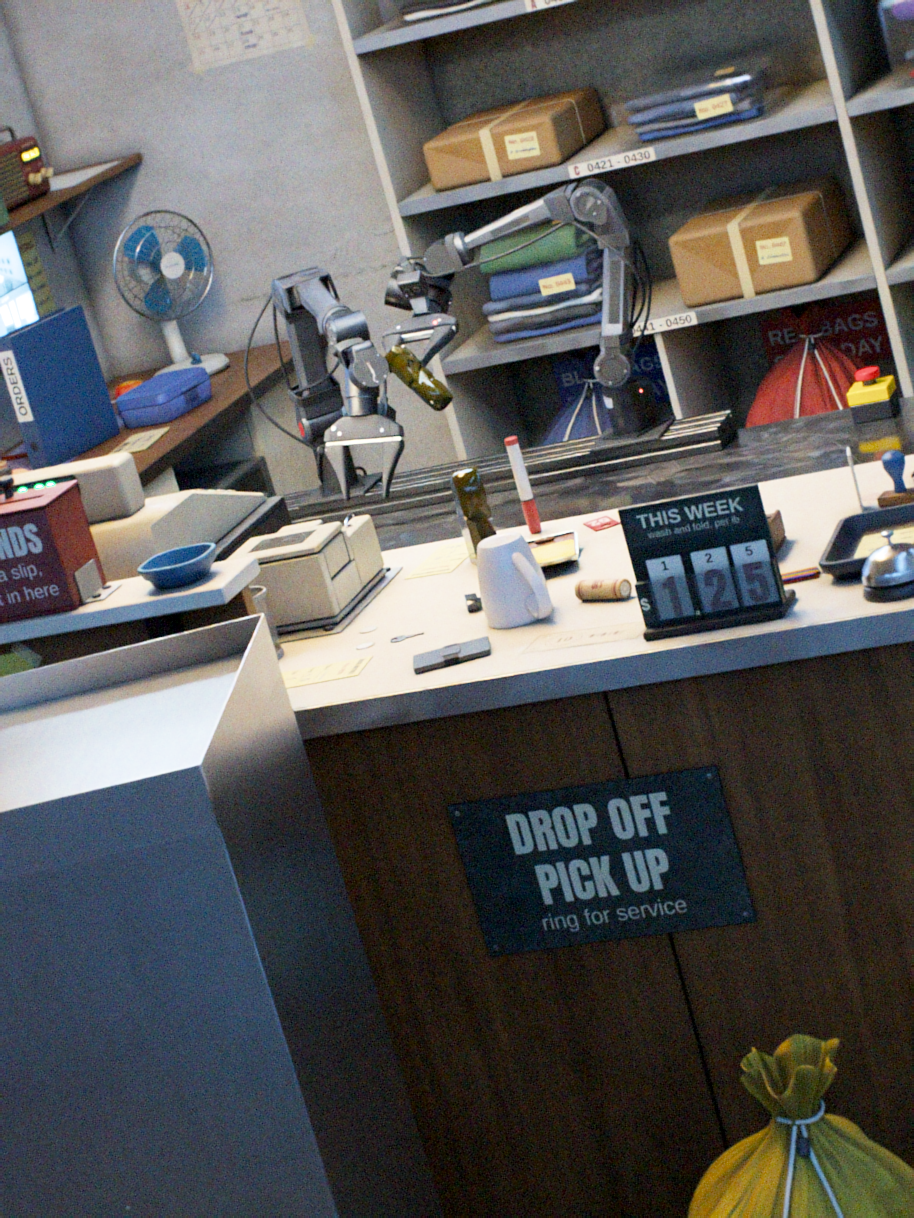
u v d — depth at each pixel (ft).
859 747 11.794
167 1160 9.966
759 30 22.533
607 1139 12.674
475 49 23.191
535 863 12.341
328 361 24.391
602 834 12.214
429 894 12.539
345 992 10.960
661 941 12.307
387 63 22.504
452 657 12.316
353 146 23.749
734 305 21.741
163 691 10.979
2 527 12.369
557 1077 12.646
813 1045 11.311
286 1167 9.947
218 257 24.371
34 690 11.284
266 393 23.342
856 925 12.041
